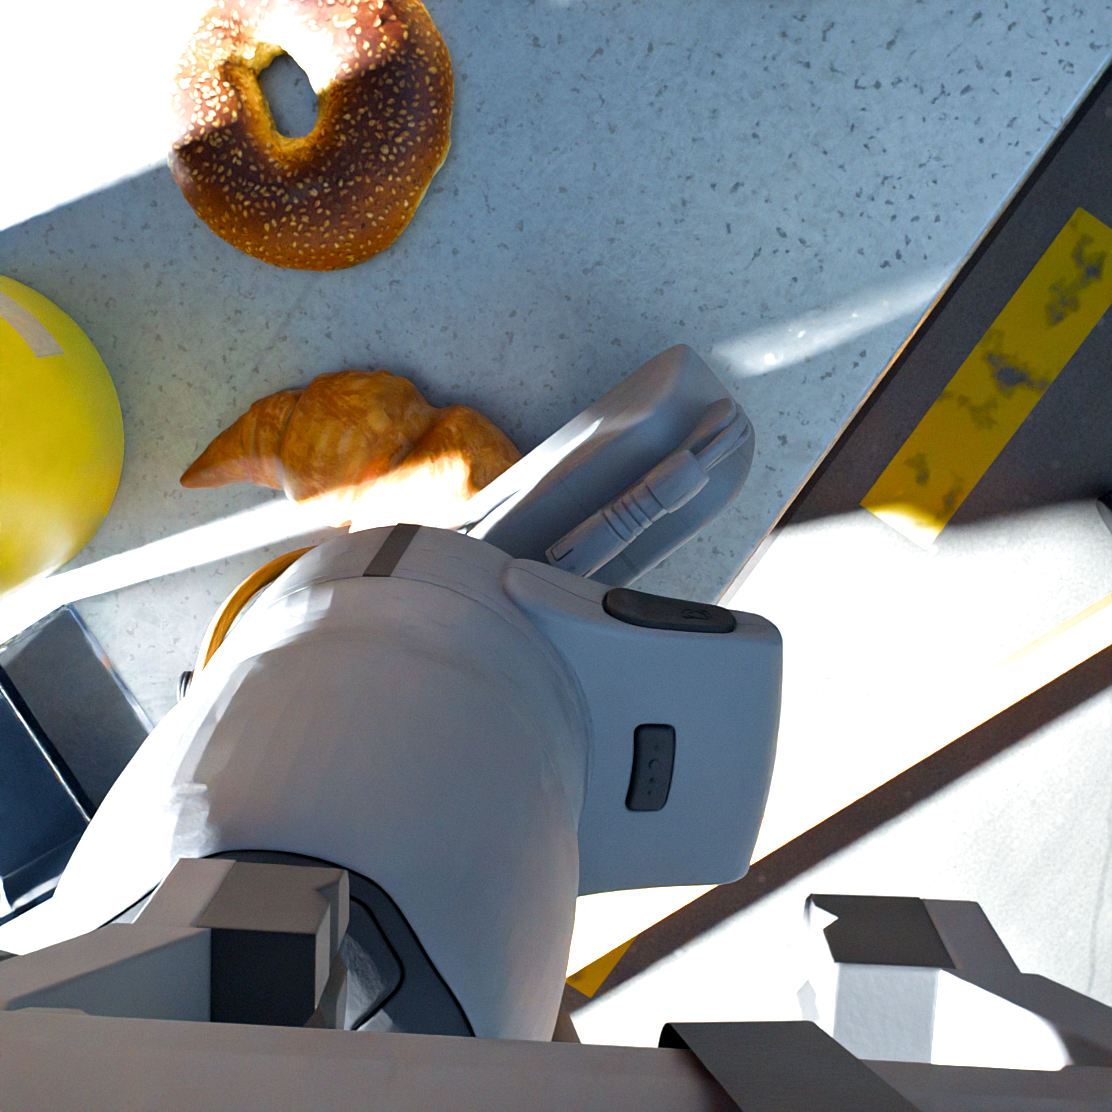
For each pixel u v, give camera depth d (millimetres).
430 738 263
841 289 535
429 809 245
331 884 134
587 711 353
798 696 1383
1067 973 1421
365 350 543
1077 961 1419
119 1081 83
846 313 536
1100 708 1378
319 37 501
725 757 367
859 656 1376
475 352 542
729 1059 85
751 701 365
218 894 131
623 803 364
